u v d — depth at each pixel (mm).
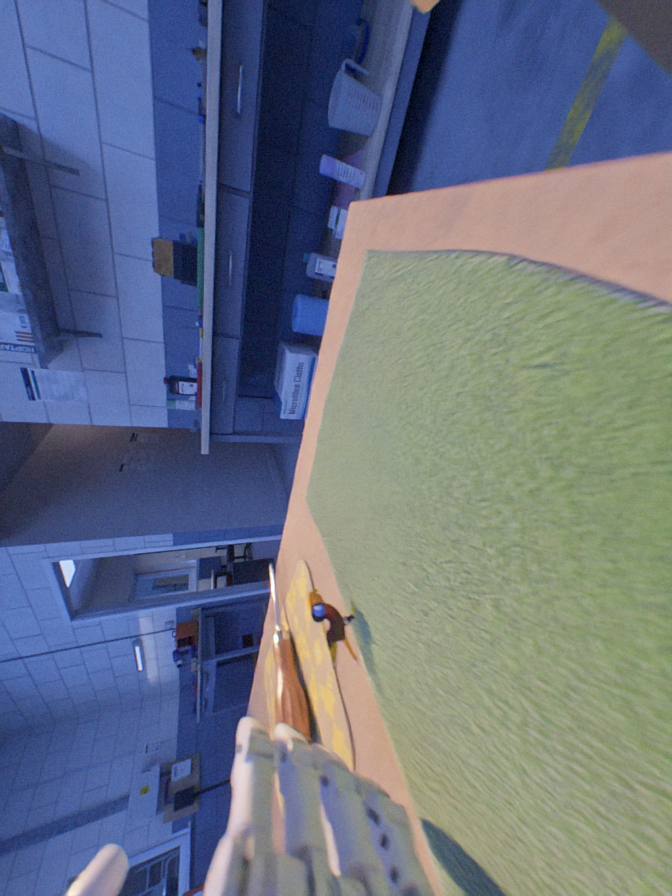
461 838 124
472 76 1168
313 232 1939
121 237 1665
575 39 842
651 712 73
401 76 1214
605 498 82
